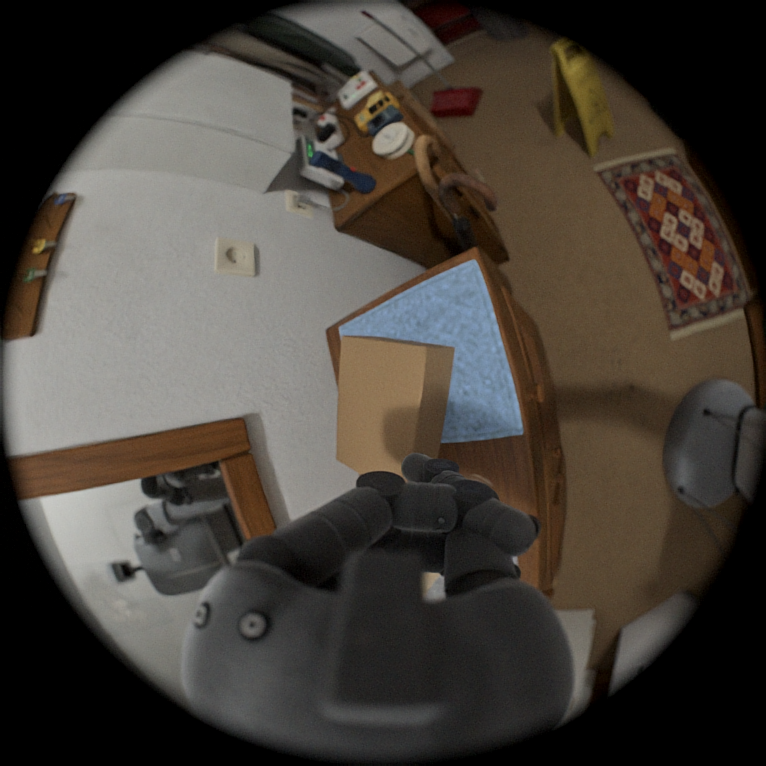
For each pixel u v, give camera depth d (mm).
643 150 398
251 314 407
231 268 376
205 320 339
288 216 510
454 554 84
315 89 701
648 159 402
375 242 726
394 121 426
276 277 461
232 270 377
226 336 365
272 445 390
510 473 301
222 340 358
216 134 247
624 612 585
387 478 113
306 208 546
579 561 864
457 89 797
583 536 869
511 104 752
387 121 423
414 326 370
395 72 947
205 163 301
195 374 315
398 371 298
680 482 467
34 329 95
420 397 284
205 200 344
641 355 696
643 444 700
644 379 695
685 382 550
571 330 899
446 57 774
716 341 408
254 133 289
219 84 206
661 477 622
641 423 709
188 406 297
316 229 574
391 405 310
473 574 68
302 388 461
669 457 558
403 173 453
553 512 473
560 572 928
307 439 444
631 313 705
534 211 898
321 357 511
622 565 689
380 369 315
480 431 321
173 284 298
